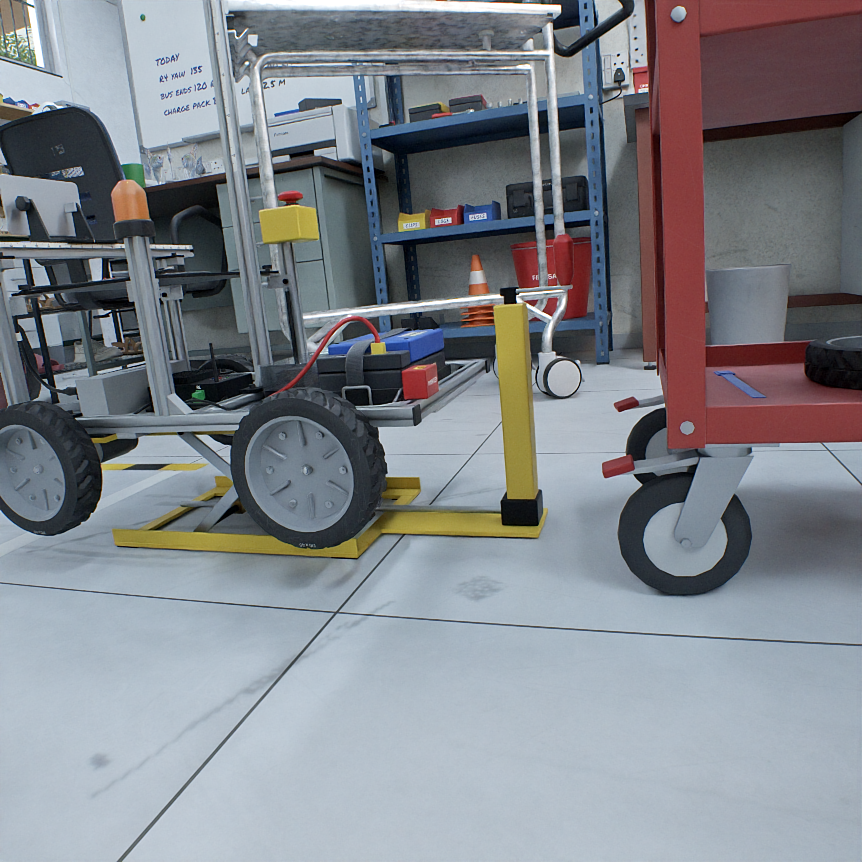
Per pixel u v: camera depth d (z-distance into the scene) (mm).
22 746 499
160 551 888
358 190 2470
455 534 842
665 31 488
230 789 439
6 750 495
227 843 394
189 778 453
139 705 543
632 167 2352
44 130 1956
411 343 793
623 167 2360
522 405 802
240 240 874
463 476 1098
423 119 2215
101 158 1984
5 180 898
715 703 479
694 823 376
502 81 2409
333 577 759
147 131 2876
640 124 1816
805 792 388
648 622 599
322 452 675
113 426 801
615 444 1203
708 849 357
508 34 1578
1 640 673
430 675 552
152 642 646
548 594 671
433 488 1050
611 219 2417
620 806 395
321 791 431
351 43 1543
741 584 650
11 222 908
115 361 2715
